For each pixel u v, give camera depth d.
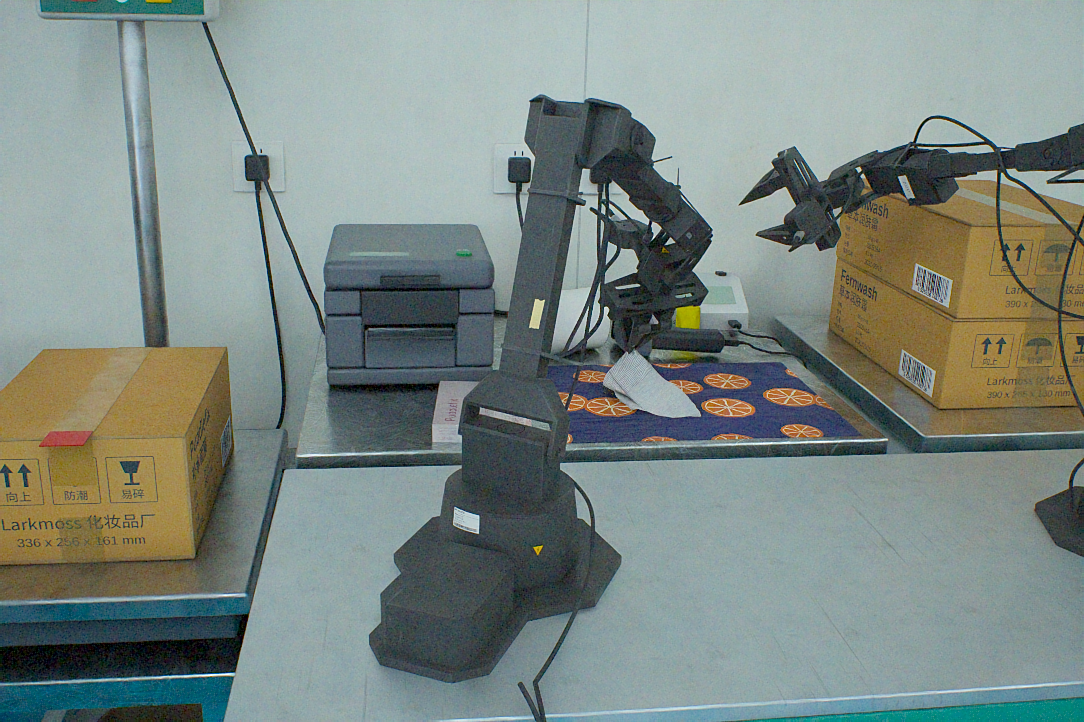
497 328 1.743
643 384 1.402
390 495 1.149
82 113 1.656
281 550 1.024
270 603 0.932
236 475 1.471
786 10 1.752
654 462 1.255
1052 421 1.400
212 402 1.379
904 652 0.886
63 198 1.693
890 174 1.349
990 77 1.836
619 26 1.725
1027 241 1.369
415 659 0.842
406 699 0.807
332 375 1.431
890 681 0.845
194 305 1.776
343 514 1.102
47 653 1.206
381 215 1.771
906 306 1.519
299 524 1.077
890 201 1.561
